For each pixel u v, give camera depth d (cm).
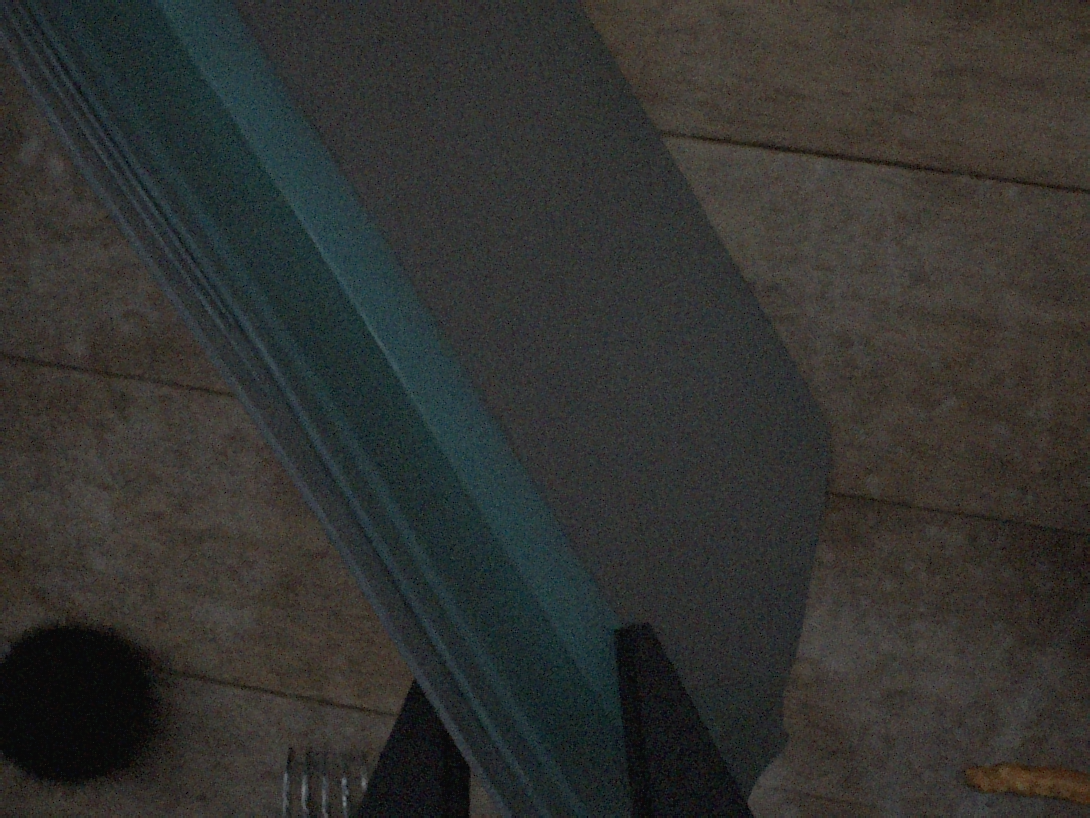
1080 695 41.2
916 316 39.8
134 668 44.5
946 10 38.0
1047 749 41.7
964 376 39.9
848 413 40.6
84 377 44.4
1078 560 40.4
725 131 39.6
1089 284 38.8
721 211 40.1
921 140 38.8
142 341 43.8
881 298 39.8
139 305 43.6
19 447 45.3
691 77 39.5
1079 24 37.5
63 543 45.7
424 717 20.1
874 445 40.7
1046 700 41.4
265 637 45.2
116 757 43.5
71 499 45.3
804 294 40.2
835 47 38.7
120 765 47.0
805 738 42.9
